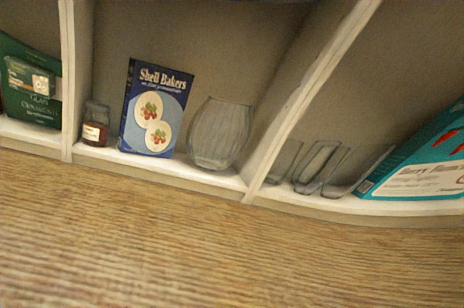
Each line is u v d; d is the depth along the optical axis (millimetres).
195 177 880
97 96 994
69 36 707
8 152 859
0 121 914
